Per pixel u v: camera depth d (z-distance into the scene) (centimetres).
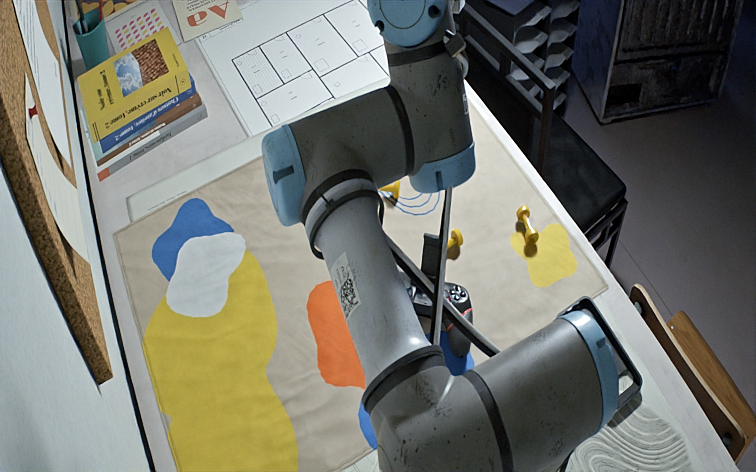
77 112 138.7
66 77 129.7
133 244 109.0
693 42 248.5
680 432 86.1
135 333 99.0
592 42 257.3
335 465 86.8
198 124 125.4
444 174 53.9
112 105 115.3
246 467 86.7
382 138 51.3
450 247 106.7
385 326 44.8
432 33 51.2
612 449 85.9
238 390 93.3
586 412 42.5
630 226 236.4
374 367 44.2
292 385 93.7
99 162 117.0
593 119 269.4
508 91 139.7
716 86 267.2
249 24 143.3
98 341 65.6
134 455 77.9
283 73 132.8
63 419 46.3
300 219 51.0
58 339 54.1
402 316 45.3
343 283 47.1
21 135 50.3
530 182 114.1
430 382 42.5
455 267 104.5
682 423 86.9
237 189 115.2
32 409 38.0
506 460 40.8
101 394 68.5
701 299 216.3
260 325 99.5
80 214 67.1
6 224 45.0
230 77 132.9
